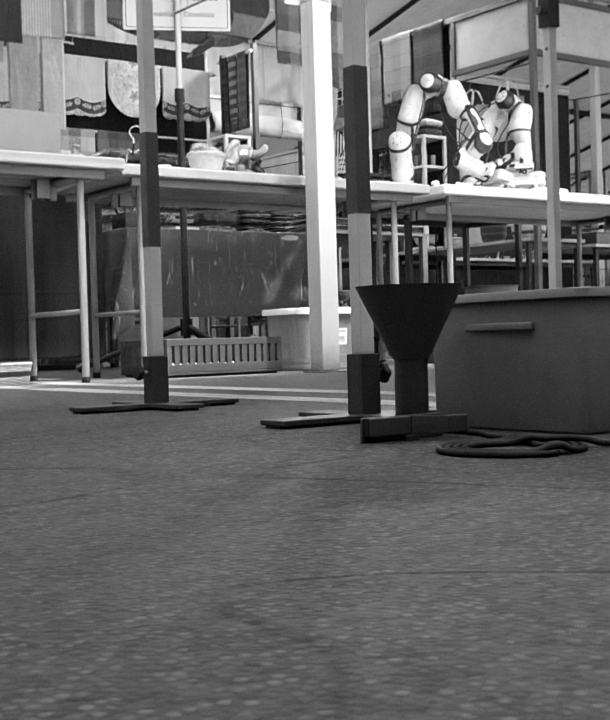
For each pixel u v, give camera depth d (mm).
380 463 1208
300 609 566
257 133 9078
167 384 2331
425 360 1507
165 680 453
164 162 7154
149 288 2319
